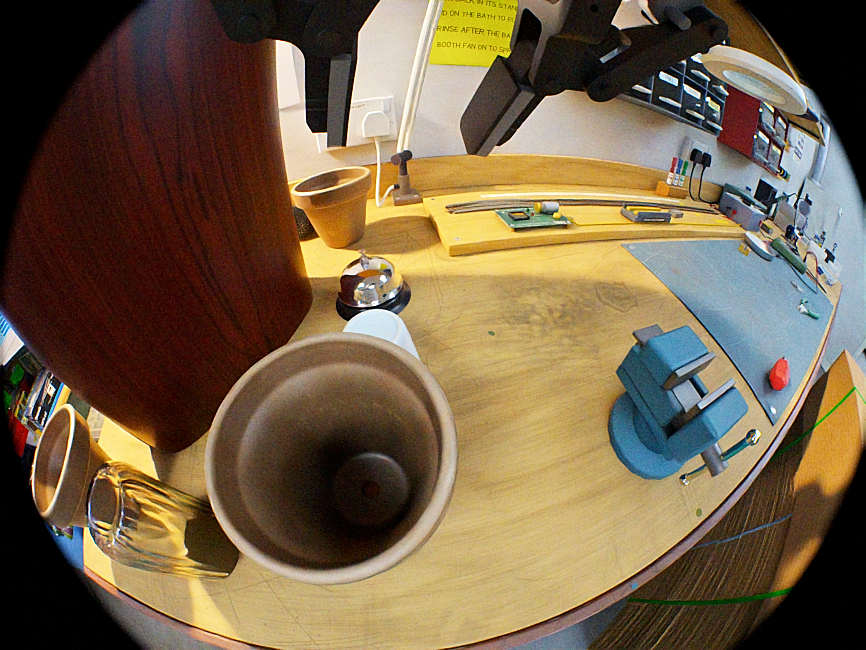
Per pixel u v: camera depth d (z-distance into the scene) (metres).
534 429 0.197
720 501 0.123
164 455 0.168
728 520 0.403
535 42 0.055
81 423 0.091
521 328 0.270
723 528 0.397
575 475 0.168
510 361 0.243
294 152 0.437
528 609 0.107
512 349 0.252
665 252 0.373
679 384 0.150
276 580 0.116
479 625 0.103
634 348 0.173
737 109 0.374
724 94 0.293
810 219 0.696
